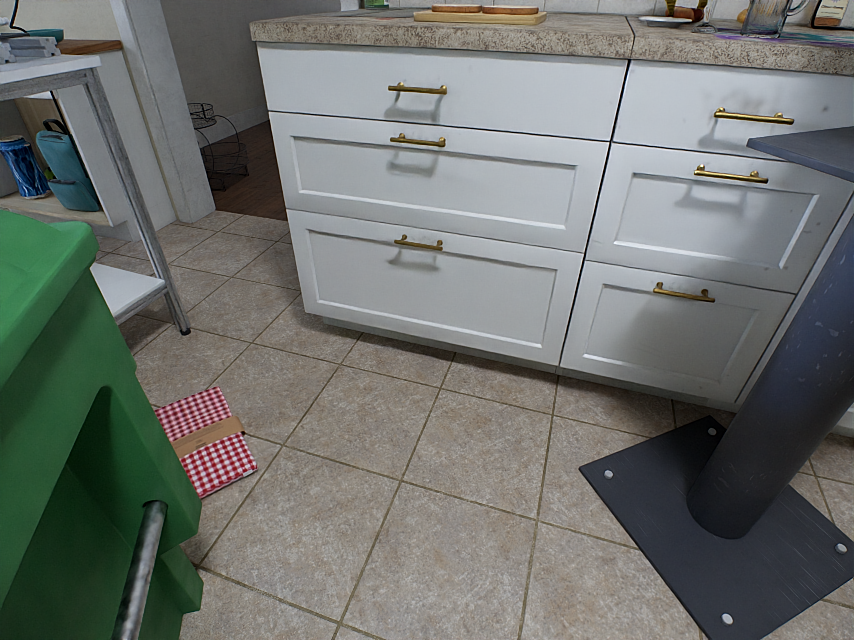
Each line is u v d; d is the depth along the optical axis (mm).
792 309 982
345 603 890
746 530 963
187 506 703
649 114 862
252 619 864
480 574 936
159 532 637
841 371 690
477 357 1477
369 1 1354
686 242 983
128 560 701
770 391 791
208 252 2027
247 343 1525
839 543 969
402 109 1007
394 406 1306
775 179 855
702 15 1051
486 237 1121
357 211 1194
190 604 852
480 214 1099
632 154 911
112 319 550
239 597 895
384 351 1498
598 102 880
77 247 463
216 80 3314
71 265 447
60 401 427
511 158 996
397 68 960
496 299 1224
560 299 1154
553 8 1320
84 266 471
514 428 1245
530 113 930
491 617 871
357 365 1443
